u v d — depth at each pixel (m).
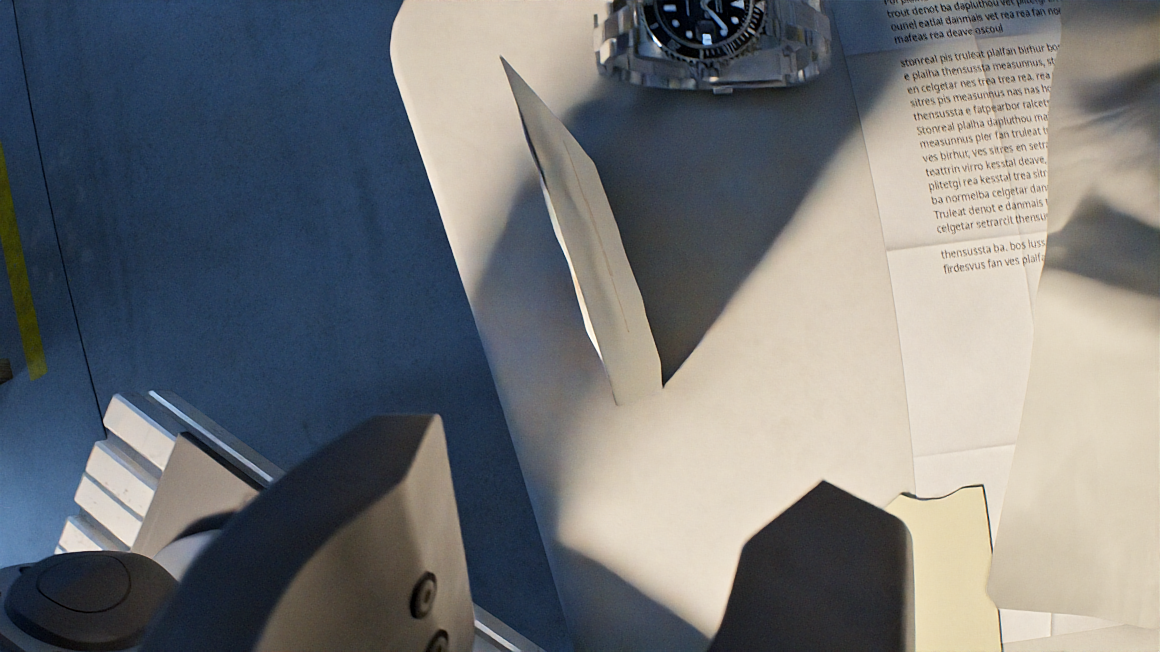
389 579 0.133
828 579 0.101
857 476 0.286
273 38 1.165
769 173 0.287
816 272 0.285
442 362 1.121
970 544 0.271
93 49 1.288
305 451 1.208
